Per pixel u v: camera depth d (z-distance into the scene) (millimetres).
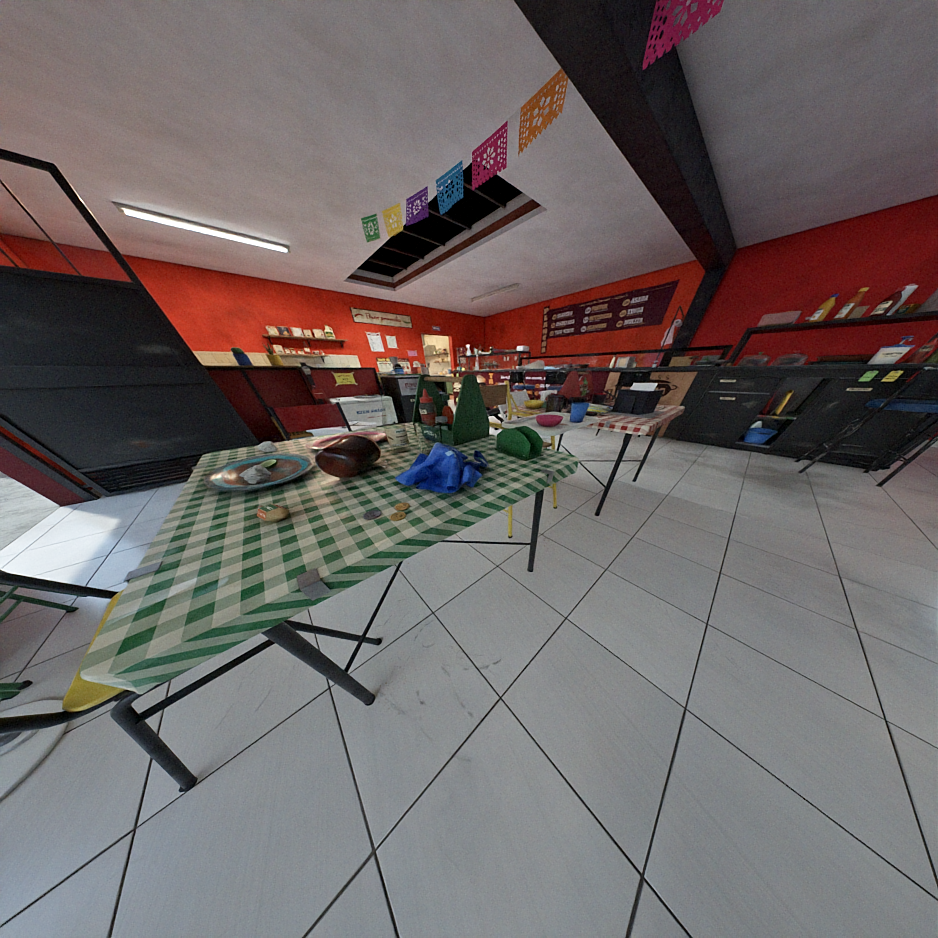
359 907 376
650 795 471
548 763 511
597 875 397
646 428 952
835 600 859
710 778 490
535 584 938
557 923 363
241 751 534
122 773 505
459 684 642
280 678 659
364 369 2716
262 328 3786
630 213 2170
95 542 1207
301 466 554
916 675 648
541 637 752
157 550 309
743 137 1466
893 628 764
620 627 778
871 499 1502
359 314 4510
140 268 2891
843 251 2371
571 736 548
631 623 790
